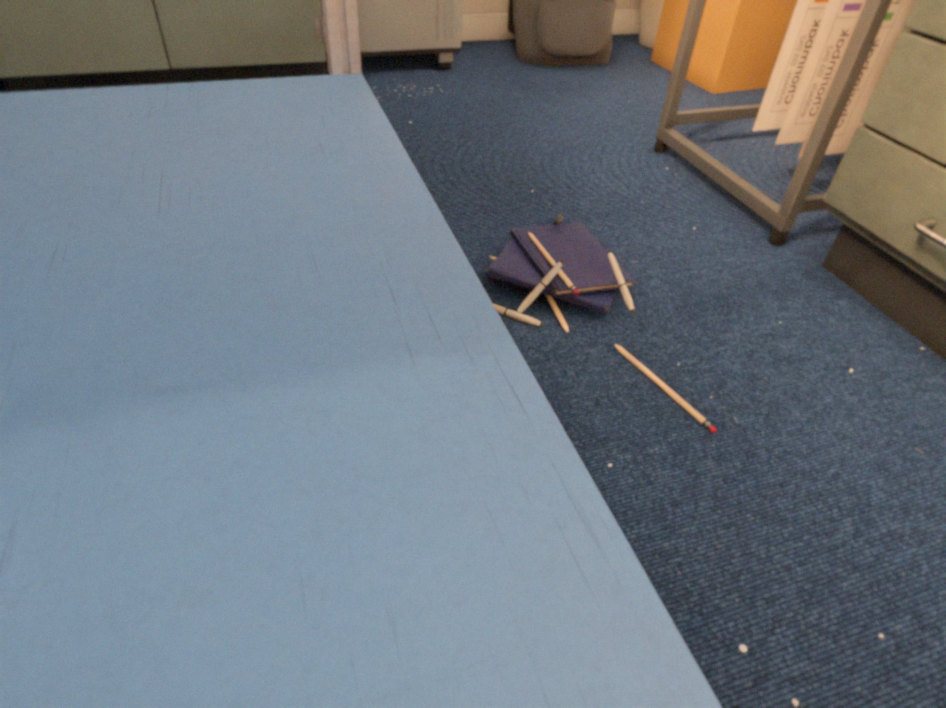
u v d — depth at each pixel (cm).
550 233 102.8
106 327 49.6
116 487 38.4
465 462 41.2
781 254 108.3
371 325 51.4
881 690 54.3
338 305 53.2
